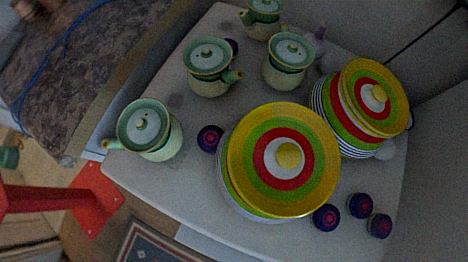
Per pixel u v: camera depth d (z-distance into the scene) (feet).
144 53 1.002
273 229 0.826
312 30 1.469
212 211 0.845
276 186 0.578
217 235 0.813
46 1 0.939
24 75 0.843
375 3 0.945
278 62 0.787
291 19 1.465
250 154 0.604
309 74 1.092
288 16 1.449
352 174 0.913
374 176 0.912
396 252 0.944
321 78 0.880
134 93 1.161
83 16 0.999
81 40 0.918
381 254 0.775
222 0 1.562
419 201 0.960
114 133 1.121
